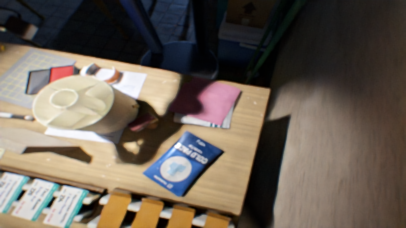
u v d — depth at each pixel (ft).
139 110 1.270
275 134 2.309
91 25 4.695
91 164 1.131
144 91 1.326
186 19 4.809
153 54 3.361
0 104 1.275
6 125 1.219
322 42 1.873
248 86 1.350
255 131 1.222
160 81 1.358
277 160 1.973
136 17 2.359
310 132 1.509
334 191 1.041
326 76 1.563
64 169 1.118
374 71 1.053
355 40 1.333
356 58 1.252
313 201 1.186
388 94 0.912
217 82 1.345
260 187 2.194
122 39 4.534
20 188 0.951
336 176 1.065
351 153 1.014
